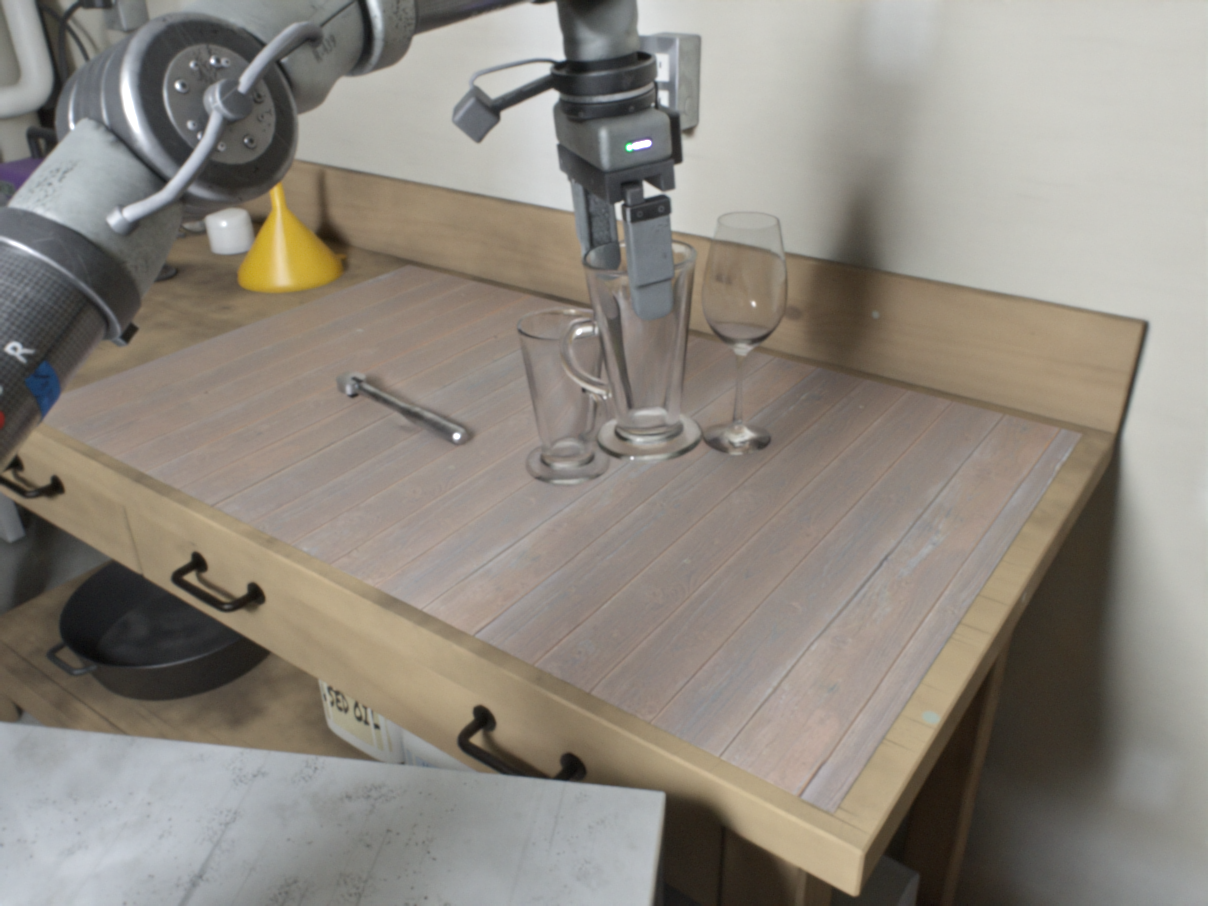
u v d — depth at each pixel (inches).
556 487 37.88
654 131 25.16
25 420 14.07
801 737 26.56
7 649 71.63
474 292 56.47
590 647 29.84
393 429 42.17
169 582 45.30
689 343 49.69
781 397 44.28
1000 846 54.44
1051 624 47.31
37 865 21.91
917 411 42.91
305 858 21.97
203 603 44.05
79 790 23.74
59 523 50.36
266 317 53.70
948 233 42.78
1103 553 44.43
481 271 58.46
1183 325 38.87
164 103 15.02
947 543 34.28
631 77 24.85
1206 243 37.31
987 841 54.83
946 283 43.03
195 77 15.35
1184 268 38.07
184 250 64.09
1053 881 53.29
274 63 16.42
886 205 43.88
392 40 18.82
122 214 14.60
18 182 60.82
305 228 58.36
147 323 53.19
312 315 53.74
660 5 46.37
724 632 30.35
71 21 74.77
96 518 47.30
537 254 55.39
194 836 22.53
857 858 23.54
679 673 28.79
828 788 25.04
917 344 44.39
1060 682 48.27
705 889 30.82
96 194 14.62
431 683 35.45
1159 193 37.55
